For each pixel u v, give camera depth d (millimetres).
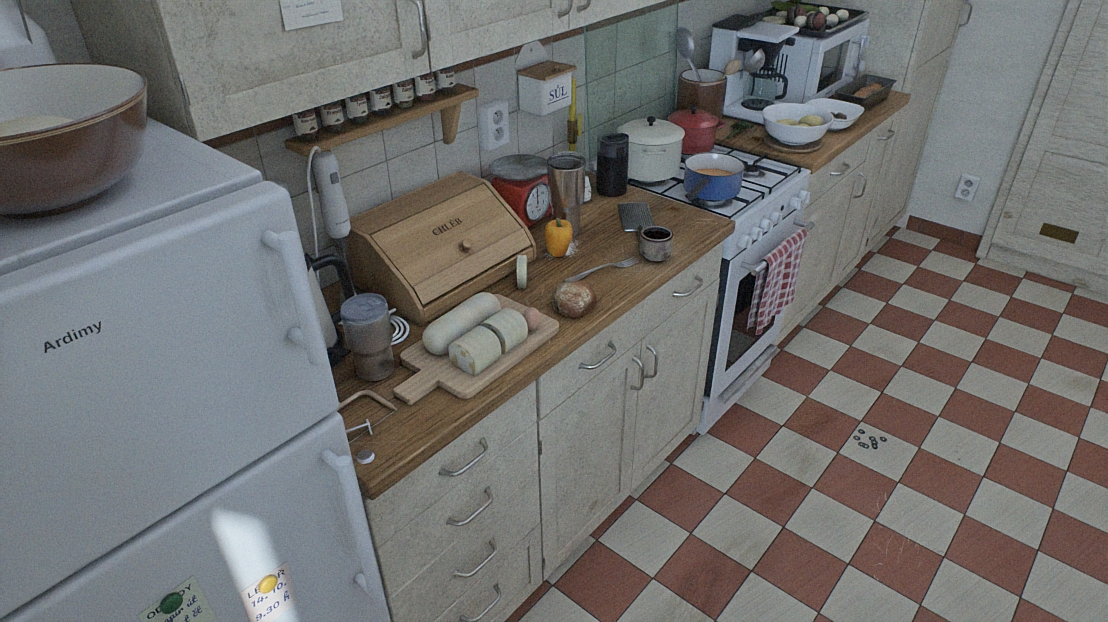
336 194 1496
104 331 768
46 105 904
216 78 1048
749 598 2018
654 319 1886
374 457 1276
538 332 1548
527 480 1682
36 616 826
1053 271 3348
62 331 736
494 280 1736
